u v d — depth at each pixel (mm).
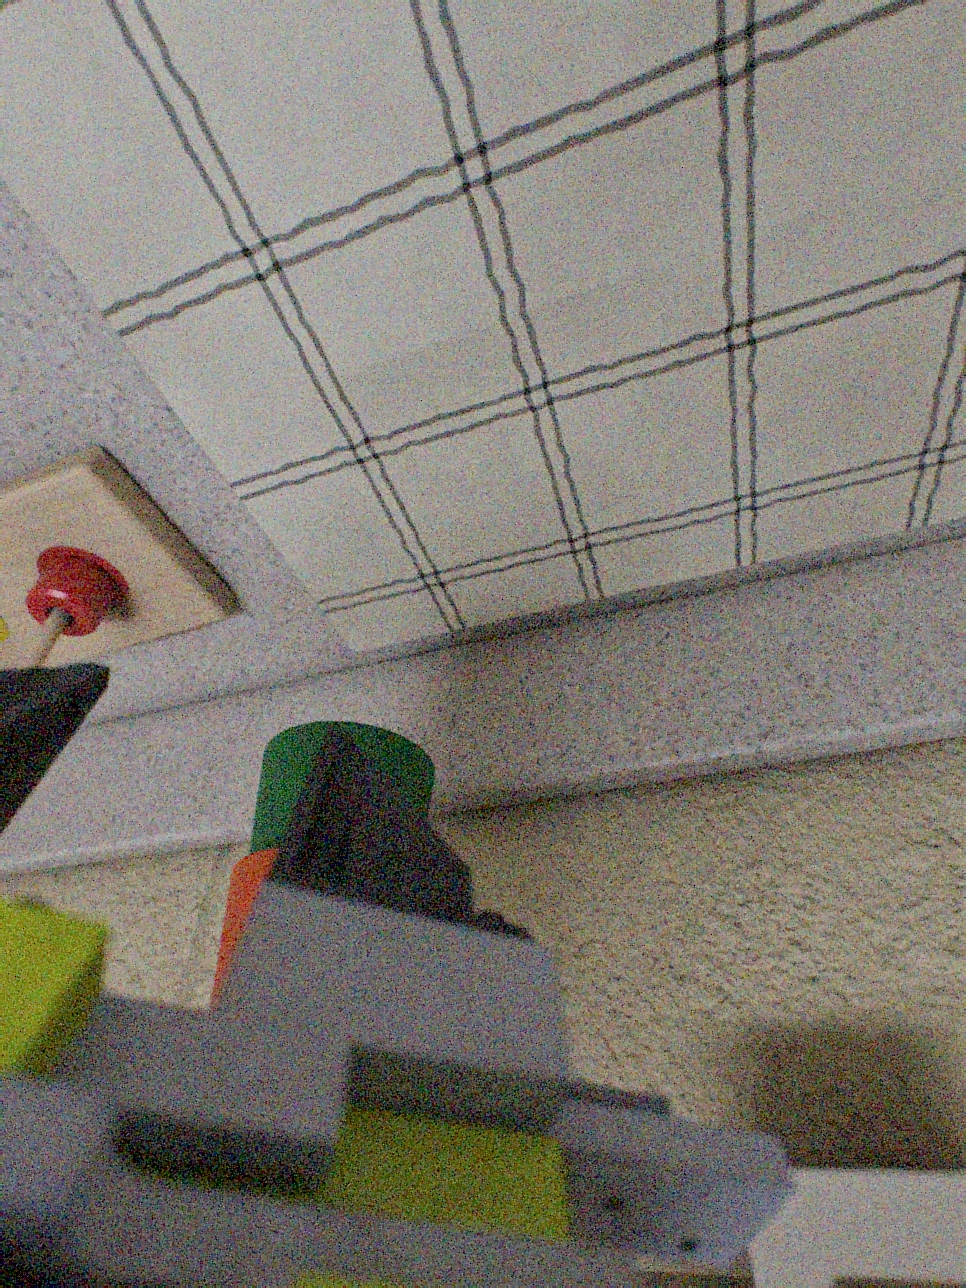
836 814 256
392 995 74
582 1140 76
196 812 350
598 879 272
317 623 355
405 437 265
